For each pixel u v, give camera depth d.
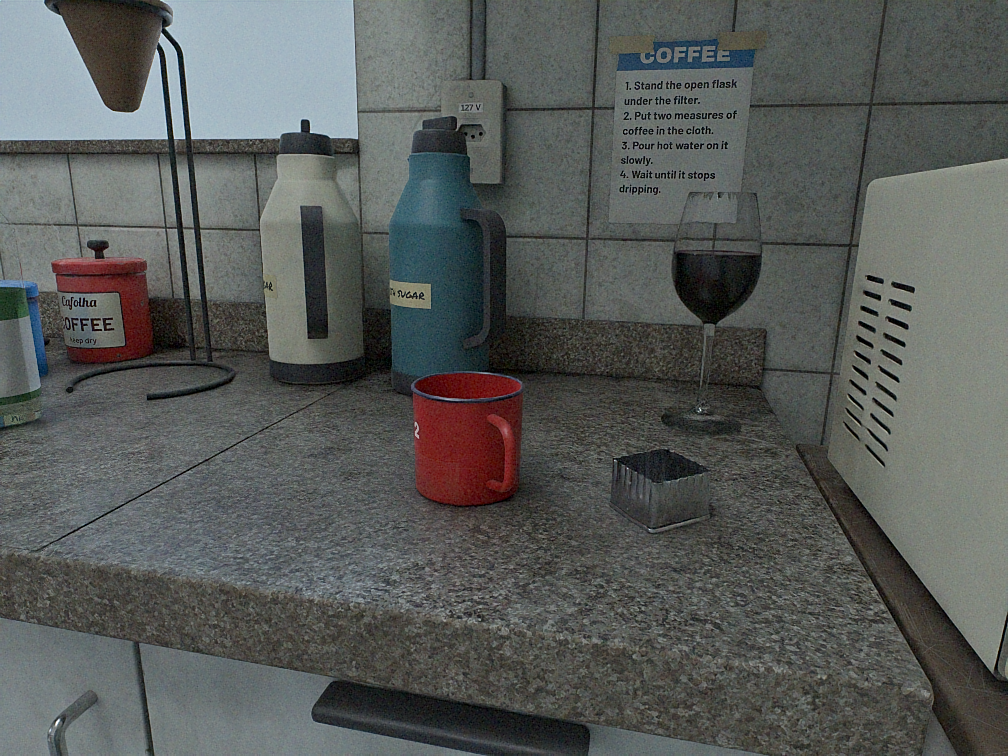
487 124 0.778
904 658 0.310
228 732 0.437
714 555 0.401
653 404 0.720
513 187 0.822
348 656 0.354
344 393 0.741
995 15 0.674
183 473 0.511
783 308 0.786
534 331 0.848
